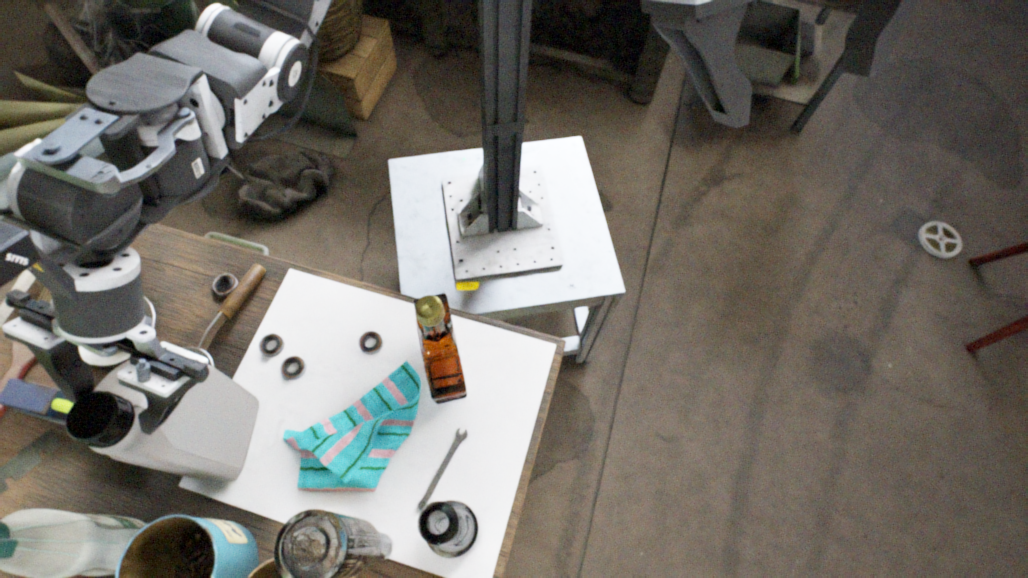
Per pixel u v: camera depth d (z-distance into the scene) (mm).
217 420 572
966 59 2086
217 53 447
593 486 1407
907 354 1574
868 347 1581
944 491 1416
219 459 581
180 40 439
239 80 435
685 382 1527
